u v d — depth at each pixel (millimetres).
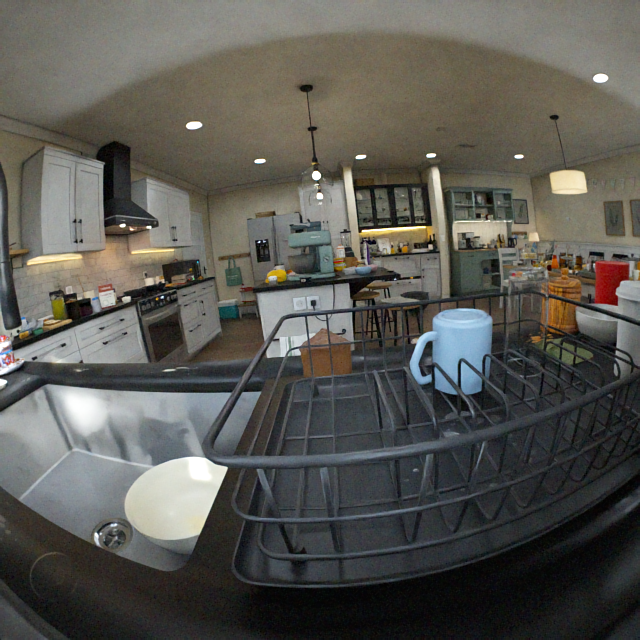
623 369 276
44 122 1291
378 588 131
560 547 109
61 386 564
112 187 2293
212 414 552
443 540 141
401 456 117
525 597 84
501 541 139
